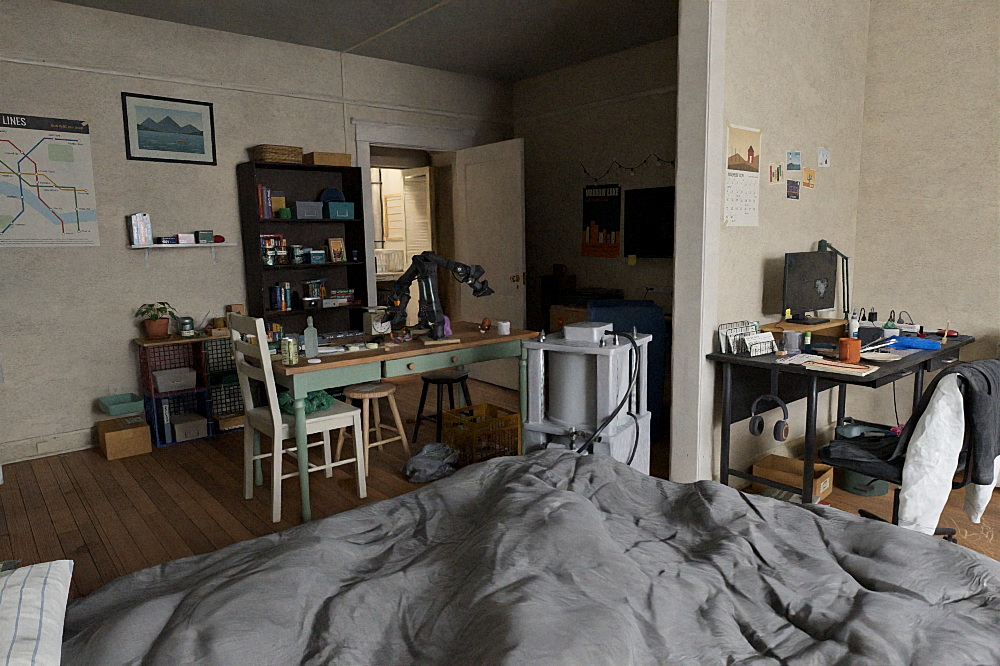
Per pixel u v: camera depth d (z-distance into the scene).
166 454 4.034
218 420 4.442
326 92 4.981
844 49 3.626
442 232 7.276
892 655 1.010
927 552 1.240
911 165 3.701
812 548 1.346
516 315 5.376
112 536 2.921
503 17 4.293
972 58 3.431
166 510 3.193
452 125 5.746
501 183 5.362
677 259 3.050
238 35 4.534
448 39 4.751
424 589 1.272
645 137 5.061
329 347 3.313
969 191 3.506
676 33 4.707
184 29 4.315
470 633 1.071
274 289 4.719
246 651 1.003
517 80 6.048
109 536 2.922
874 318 3.697
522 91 6.047
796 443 3.710
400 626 1.161
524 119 6.045
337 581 1.237
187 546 2.813
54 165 3.938
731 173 3.027
